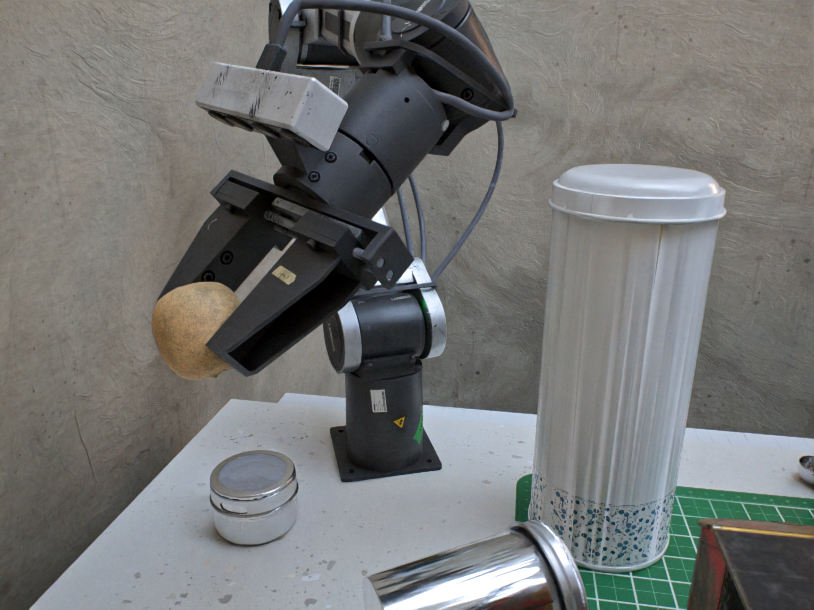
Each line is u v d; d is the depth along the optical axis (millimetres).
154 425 653
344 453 588
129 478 615
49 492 508
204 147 719
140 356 621
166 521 502
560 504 451
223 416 661
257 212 364
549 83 1343
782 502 525
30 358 480
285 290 314
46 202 486
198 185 711
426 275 564
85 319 538
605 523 437
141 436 631
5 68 440
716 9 1248
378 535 488
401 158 358
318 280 308
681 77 1296
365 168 346
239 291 832
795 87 1267
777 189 1332
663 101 1316
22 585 485
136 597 428
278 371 986
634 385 402
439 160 1432
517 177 1415
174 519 505
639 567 449
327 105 293
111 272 569
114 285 574
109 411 578
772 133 1300
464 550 370
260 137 867
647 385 402
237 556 466
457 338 1561
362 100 353
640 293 383
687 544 476
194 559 462
